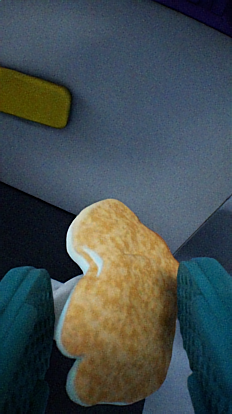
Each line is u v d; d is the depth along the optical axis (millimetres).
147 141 181
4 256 208
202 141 172
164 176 196
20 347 54
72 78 167
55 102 173
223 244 334
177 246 241
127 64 154
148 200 215
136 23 139
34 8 145
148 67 152
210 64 142
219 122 161
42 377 75
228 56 137
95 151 198
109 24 142
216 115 159
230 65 140
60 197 239
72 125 189
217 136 167
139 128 177
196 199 202
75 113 182
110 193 221
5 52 166
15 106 182
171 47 142
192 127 167
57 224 240
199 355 69
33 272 80
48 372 171
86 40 151
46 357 81
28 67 169
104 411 166
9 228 223
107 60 155
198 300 63
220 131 165
